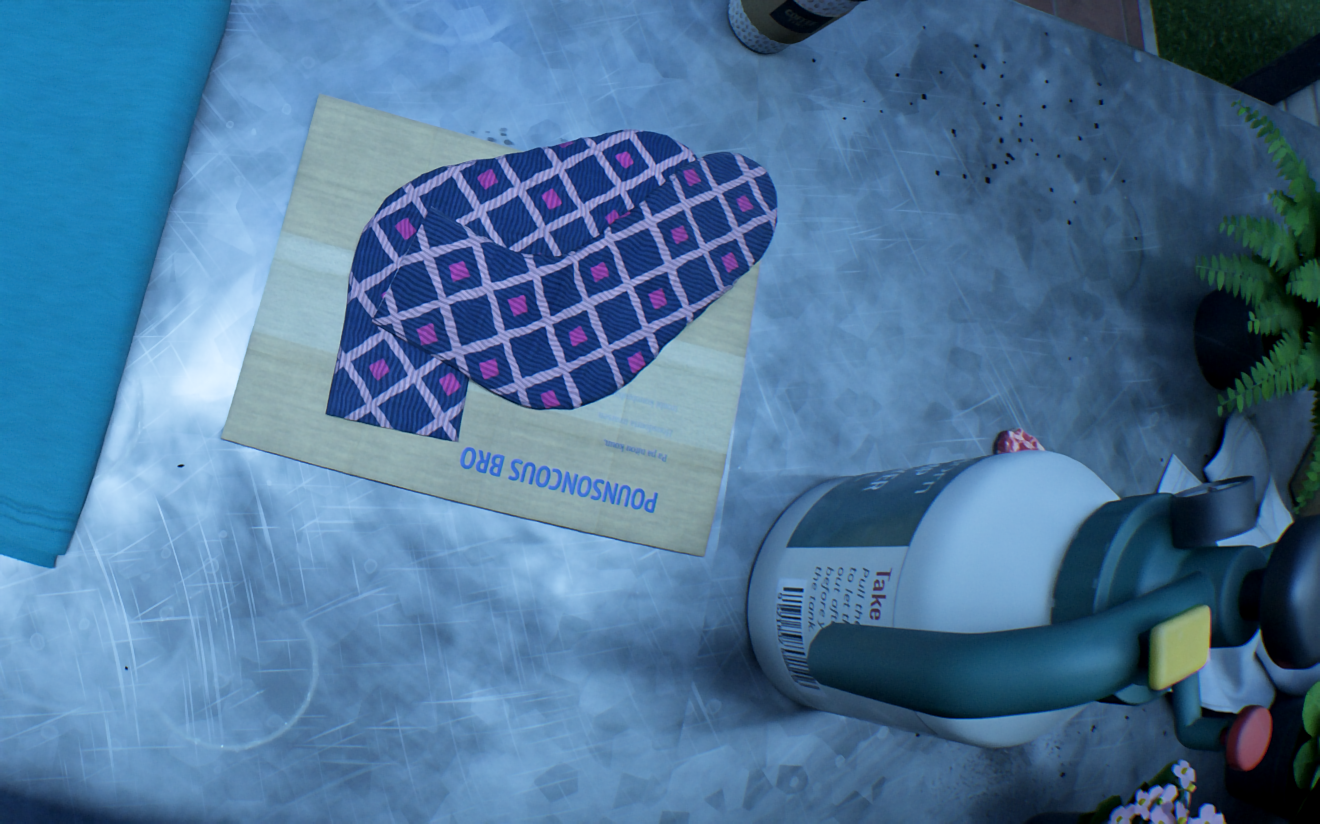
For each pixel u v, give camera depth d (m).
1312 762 0.315
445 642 0.464
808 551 0.420
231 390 0.500
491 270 0.504
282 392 0.494
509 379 0.491
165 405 0.498
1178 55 1.541
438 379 0.492
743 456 0.486
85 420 0.477
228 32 0.553
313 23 0.554
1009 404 0.487
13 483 0.475
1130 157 0.529
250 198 0.527
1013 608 0.285
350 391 0.491
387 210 0.516
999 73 0.546
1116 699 0.236
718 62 0.547
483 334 0.496
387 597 0.471
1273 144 0.418
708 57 0.548
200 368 0.503
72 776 0.446
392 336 0.498
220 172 0.531
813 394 0.494
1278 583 0.176
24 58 0.529
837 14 0.479
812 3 0.473
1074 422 0.482
